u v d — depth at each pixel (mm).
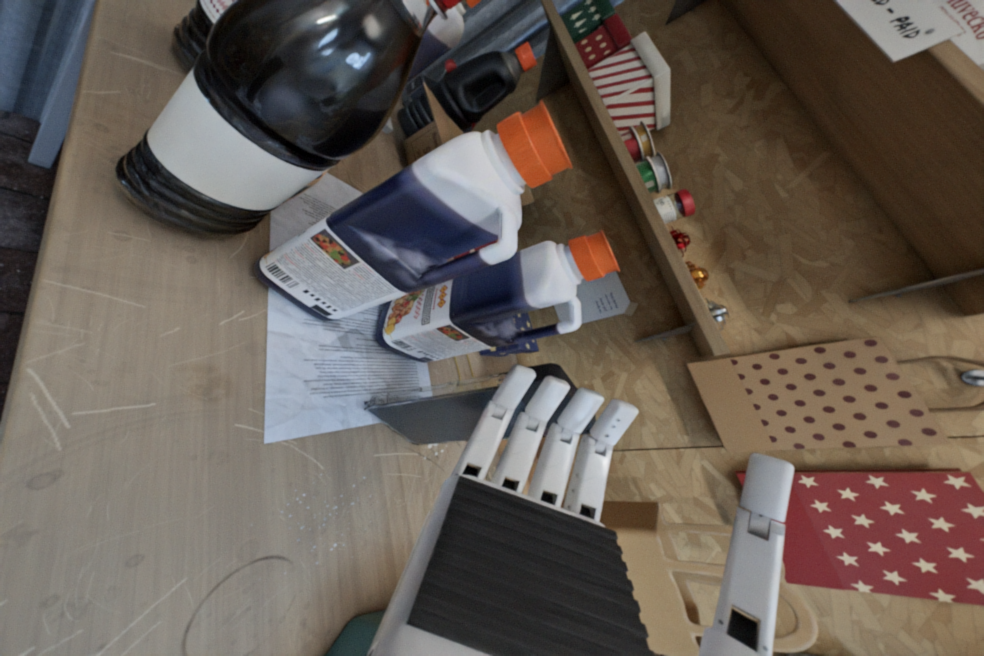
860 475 405
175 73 285
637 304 598
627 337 599
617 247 634
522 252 305
